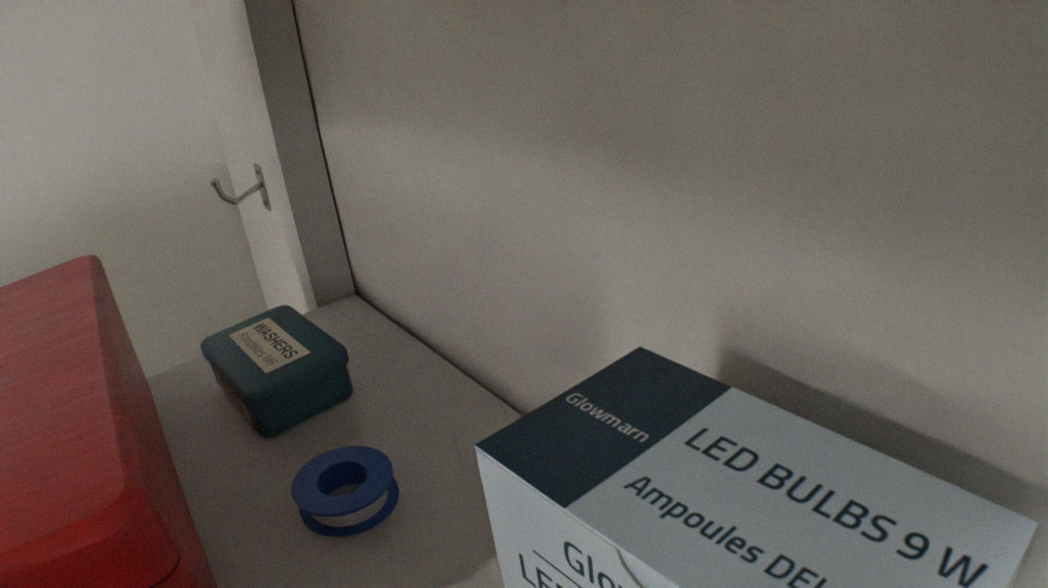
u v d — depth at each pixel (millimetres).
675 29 213
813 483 155
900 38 152
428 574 298
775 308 222
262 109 496
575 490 167
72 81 704
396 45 369
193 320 878
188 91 789
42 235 734
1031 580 163
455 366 459
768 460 165
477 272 386
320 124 509
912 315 178
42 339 307
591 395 201
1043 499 155
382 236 483
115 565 189
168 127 788
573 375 342
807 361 217
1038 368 149
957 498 139
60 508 191
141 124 768
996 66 134
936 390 178
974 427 170
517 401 403
